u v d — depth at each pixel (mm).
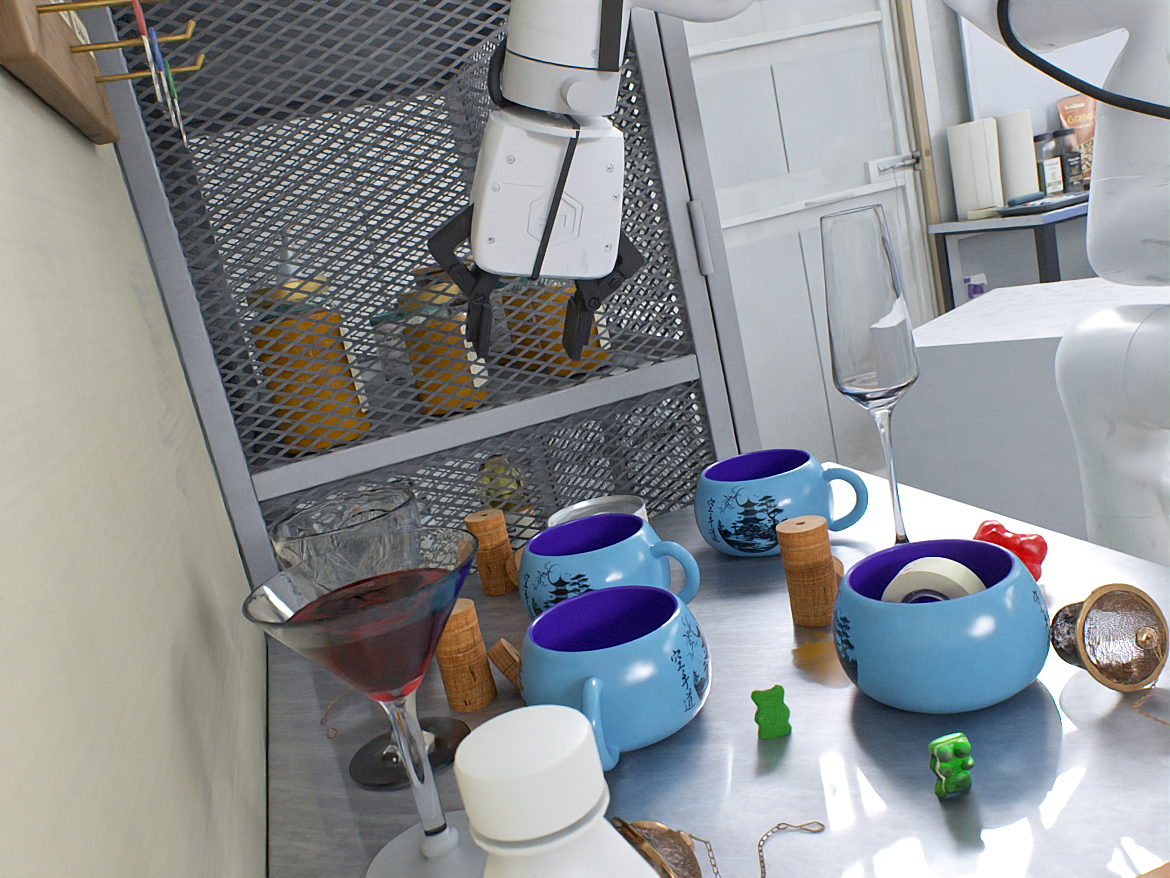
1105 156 785
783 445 3261
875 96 3176
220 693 534
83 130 594
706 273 975
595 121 672
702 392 1006
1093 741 467
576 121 662
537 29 613
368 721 656
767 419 3230
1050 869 394
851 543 770
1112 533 822
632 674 524
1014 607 494
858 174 3199
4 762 218
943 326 1686
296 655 800
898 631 499
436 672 708
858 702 545
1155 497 793
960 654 487
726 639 656
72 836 247
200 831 391
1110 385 781
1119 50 3321
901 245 3282
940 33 3187
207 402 865
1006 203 3152
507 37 643
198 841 383
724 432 1016
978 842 418
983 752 477
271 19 842
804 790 479
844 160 3177
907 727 511
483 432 942
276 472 891
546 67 620
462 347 929
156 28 818
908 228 3274
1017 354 1470
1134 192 759
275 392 886
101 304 509
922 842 426
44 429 330
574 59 617
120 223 677
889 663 503
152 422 567
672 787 506
